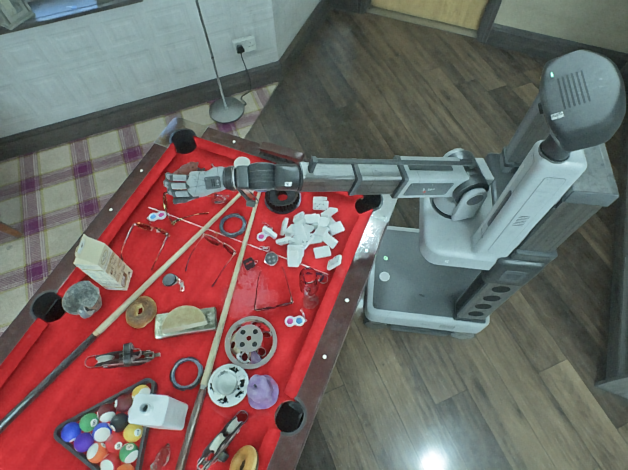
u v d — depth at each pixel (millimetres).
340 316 1293
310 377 1202
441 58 3105
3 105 2371
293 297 1365
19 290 2190
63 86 2418
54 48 2229
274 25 2633
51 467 1126
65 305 1284
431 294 1892
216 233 1488
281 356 1270
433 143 2688
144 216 1527
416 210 2431
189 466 1125
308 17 3107
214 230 1495
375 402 1909
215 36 2535
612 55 2910
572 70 798
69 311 1274
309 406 1163
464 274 1941
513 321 2095
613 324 2047
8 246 2323
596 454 1798
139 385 1195
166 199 1542
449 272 1946
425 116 2809
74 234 2359
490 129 2746
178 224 1508
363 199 1614
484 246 1258
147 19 2295
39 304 1342
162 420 1020
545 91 810
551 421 1864
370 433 1844
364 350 2027
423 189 1225
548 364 1988
